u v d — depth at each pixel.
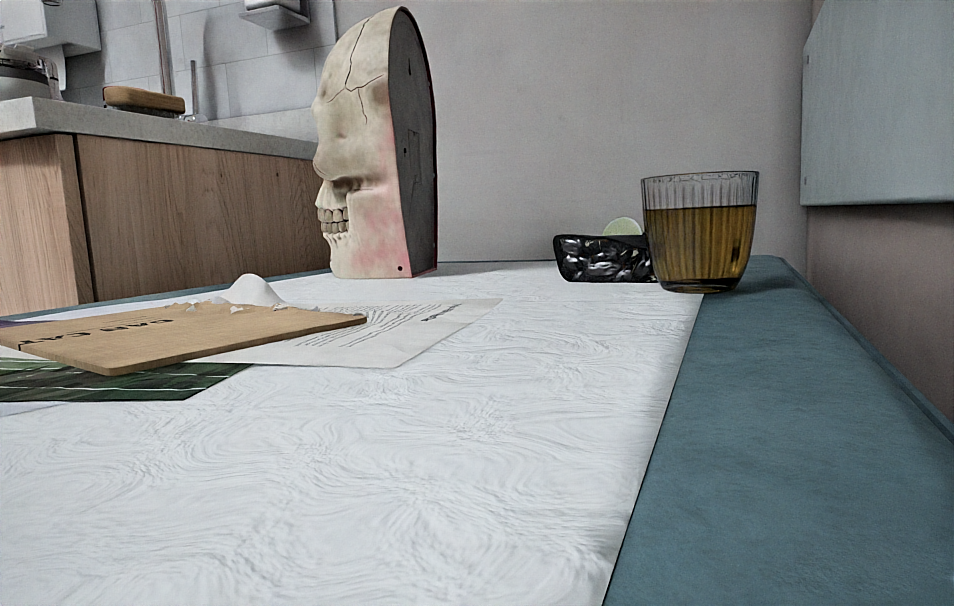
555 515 0.127
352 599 0.102
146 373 0.269
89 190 0.649
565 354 0.274
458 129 0.993
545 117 0.939
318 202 0.717
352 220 0.676
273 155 0.905
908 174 0.307
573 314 0.384
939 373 0.297
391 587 0.104
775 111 0.826
